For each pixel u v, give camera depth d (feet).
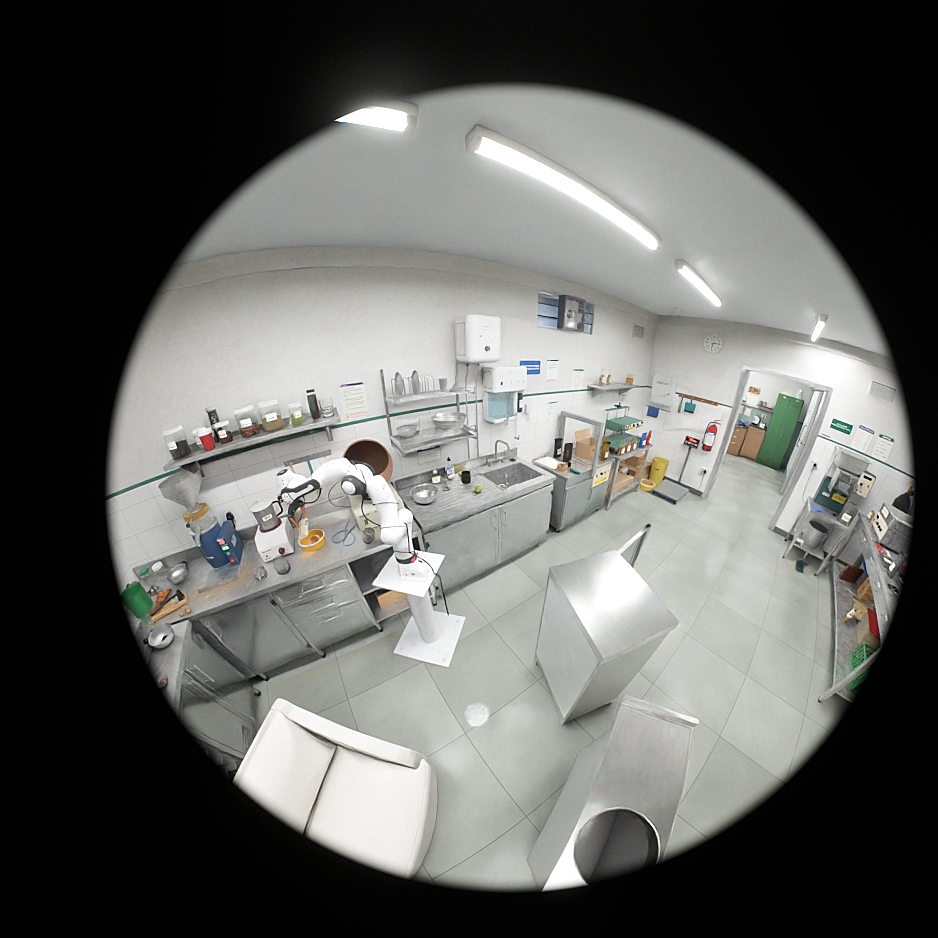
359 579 5.772
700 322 10.080
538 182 2.437
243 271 2.965
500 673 5.491
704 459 12.070
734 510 11.547
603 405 11.506
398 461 6.788
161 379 2.737
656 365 12.625
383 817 2.001
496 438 8.543
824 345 6.294
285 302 3.768
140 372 2.389
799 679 4.242
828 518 6.648
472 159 1.960
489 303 6.446
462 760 3.812
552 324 8.320
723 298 6.208
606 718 4.505
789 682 4.273
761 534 9.764
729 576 7.817
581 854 2.128
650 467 14.342
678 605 7.000
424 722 4.404
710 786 2.897
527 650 6.024
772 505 11.957
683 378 11.725
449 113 1.225
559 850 1.507
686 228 2.971
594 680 3.165
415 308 5.423
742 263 3.538
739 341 9.034
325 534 5.284
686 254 3.967
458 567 7.040
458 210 3.204
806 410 14.287
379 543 5.158
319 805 1.962
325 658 5.321
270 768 1.720
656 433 13.867
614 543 9.599
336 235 3.400
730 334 9.230
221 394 3.656
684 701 4.579
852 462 5.930
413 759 2.914
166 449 3.189
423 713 4.569
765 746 3.207
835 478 6.511
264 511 4.264
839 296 2.892
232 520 4.487
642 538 5.460
